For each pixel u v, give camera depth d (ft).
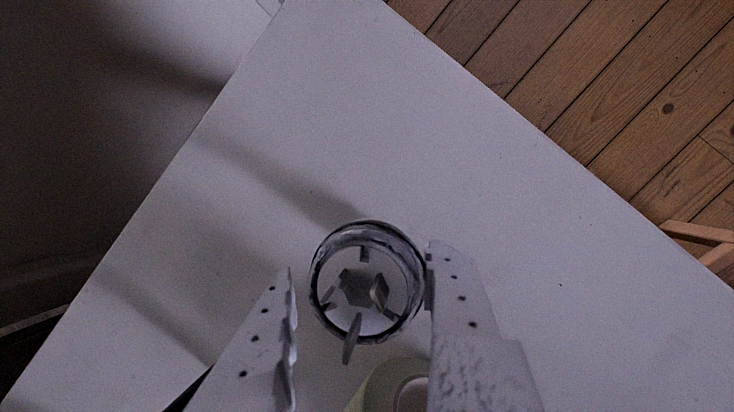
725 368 0.476
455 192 0.515
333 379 0.575
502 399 0.171
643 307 0.487
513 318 0.518
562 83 2.668
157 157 1.944
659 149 2.599
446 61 0.501
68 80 1.254
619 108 2.619
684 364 0.484
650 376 0.493
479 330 0.251
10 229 1.474
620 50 2.583
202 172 0.581
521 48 2.694
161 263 0.610
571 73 2.652
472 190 0.511
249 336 0.263
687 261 0.472
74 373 0.664
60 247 1.793
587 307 0.499
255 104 0.555
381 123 0.524
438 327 0.255
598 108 2.642
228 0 1.609
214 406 0.208
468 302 0.282
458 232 0.520
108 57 1.319
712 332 0.475
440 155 0.514
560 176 0.489
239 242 0.581
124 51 1.356
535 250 0.504
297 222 0.561
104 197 1.811
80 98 1.337
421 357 0.547
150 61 1.484
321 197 0.551
